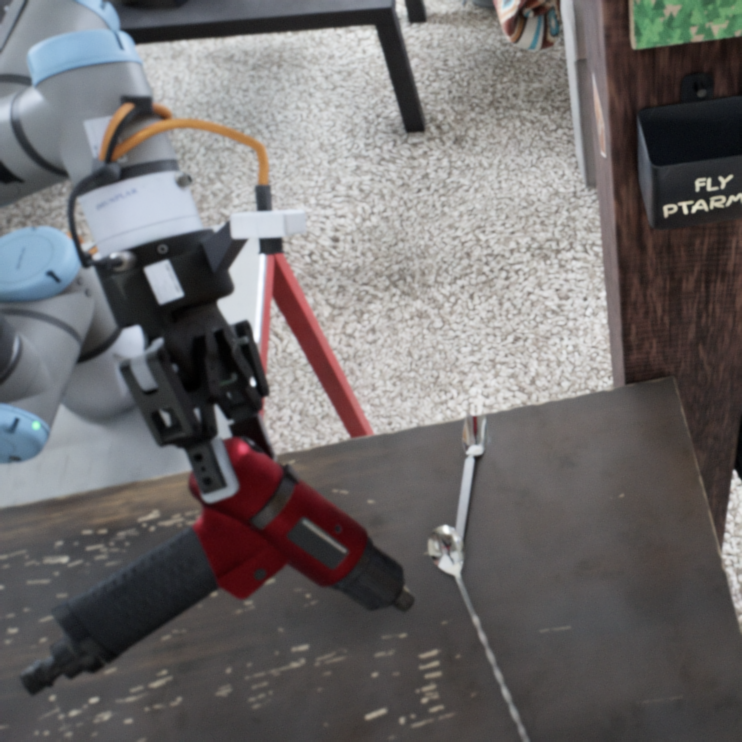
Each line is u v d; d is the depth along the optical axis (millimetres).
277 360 2111
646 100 724
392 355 2120
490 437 996
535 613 888
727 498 1350
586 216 2365
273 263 1254
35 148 613
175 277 610
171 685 848
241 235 621
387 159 2476
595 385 2078
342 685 849
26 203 2378
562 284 2240
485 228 2340
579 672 857
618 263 877
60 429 1061
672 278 910
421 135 2528
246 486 636
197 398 615
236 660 861
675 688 850
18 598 893
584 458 982
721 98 735
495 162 2472
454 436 996
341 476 969
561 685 850
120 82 611
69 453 1044
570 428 1003
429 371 2096
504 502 953
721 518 1404
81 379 1030
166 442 592
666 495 959
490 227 2342
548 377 2089
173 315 616
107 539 928
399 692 846
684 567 915
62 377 930
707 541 931
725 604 894
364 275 2252
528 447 989
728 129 763
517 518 943
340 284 2236
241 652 865
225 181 2426
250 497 638
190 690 846
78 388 1037
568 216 2365
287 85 2640
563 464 978
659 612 889
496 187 2420
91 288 986
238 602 892
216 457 617
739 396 1121
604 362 2113
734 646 872
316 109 2584
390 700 842
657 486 964
